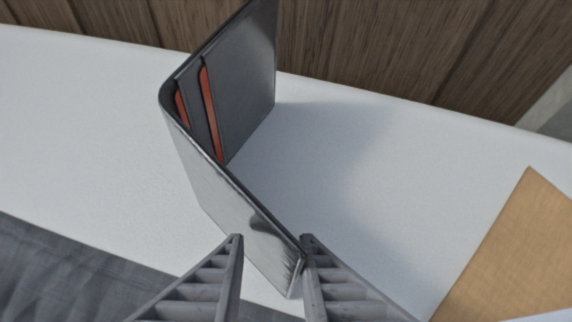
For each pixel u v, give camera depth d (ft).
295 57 1.293
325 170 0.786
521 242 0.723
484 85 1.188
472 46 1.070
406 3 0.998
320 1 1.066
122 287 0.668
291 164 0.788
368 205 0.759
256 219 0.440
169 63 0.881
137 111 0.824
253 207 0.413
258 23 0.572
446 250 0.727
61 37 0.910
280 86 0.866
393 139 0.823
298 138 0.813
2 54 0.881
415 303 0.683
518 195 0.766
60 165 0.763
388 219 0.748
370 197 0.766
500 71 1.119
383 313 0.365
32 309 0.639
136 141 0.794
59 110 0.818
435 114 0.857
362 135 0.823
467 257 0.722
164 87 0.470
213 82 0.553
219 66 0.543
